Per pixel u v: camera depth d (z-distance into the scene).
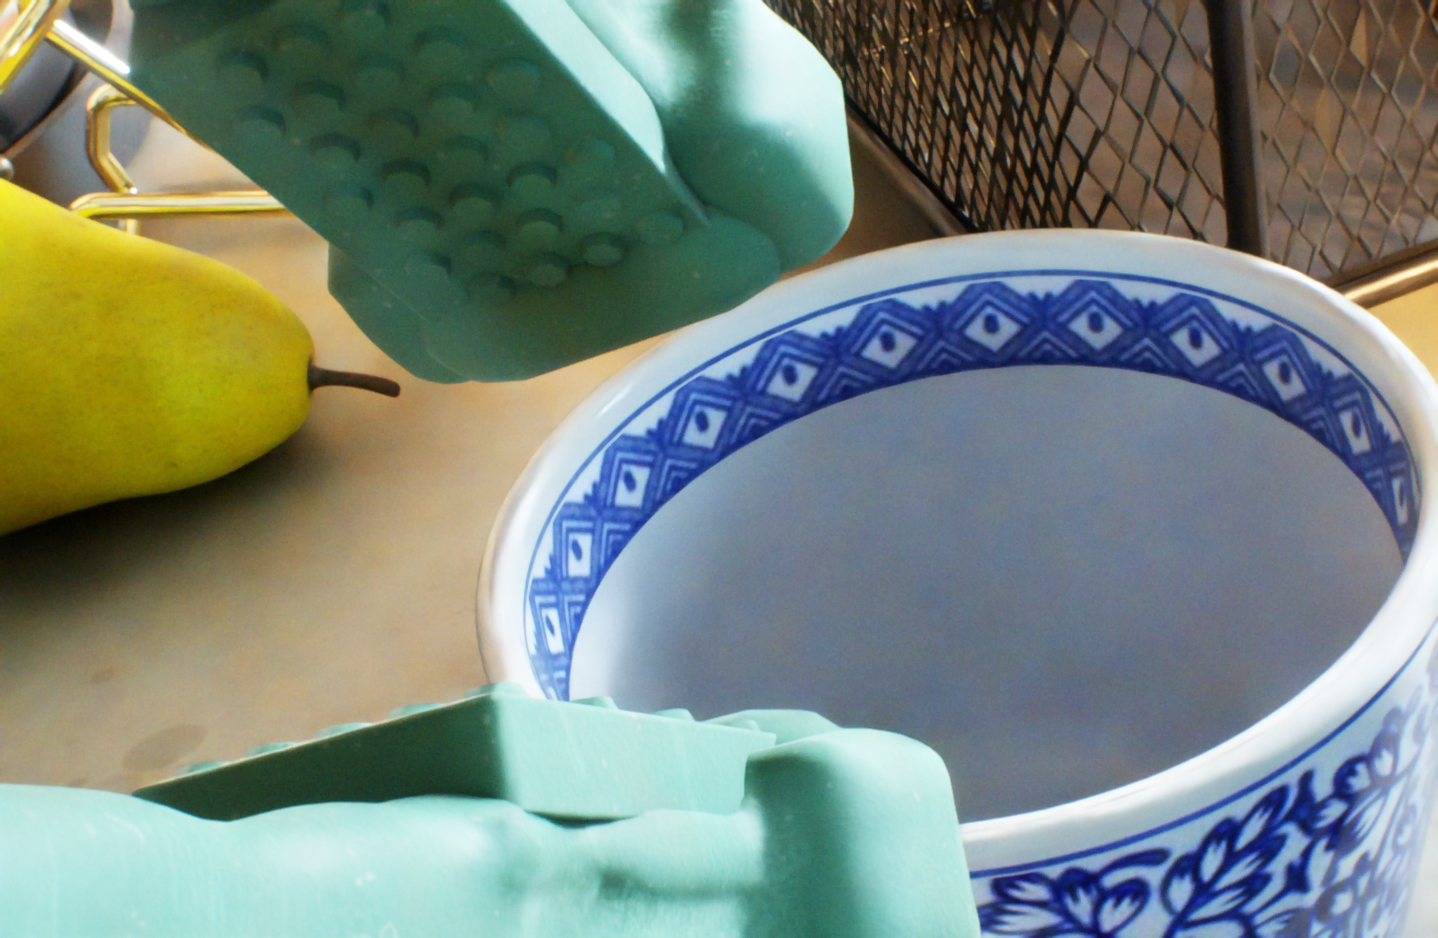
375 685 0.278
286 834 0.077
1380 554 0.180
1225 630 0.211
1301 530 0.195
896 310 0.207
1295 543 0.197
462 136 0.118
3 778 0.281
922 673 0.227
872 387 0.211
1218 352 0.195
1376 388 0.174
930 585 0.223
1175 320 0.197
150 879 0.067
